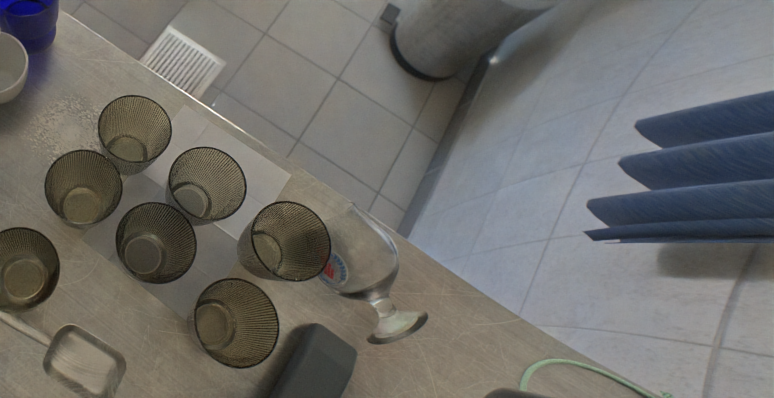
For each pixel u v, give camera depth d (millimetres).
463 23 1517
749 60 986
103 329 577
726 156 767
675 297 762
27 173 640
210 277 604
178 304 591
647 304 773
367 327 593
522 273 960
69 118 671
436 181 1536
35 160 646
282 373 570
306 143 1670
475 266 1100
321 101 1730
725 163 769
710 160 775
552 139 1150
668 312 754
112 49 713
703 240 738
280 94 1731
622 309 786
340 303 601
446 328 596
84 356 564
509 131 1331
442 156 1603
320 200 647
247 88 1733
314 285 608
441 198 1449
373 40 1833
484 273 1056
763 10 1063
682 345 725
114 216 625
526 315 890
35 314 579
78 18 1802
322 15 1861
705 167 780
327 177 1630
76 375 557
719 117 817
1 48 656
